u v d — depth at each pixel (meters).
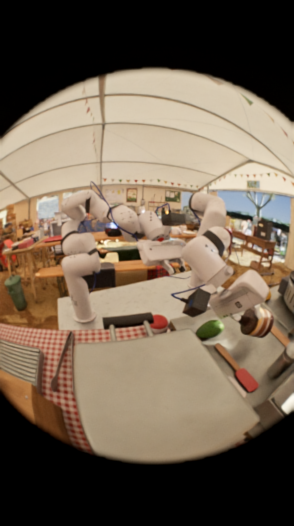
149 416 0.087
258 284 0.266
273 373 0.208
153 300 0.870
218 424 0.063
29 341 0.309
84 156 3.593
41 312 1.448
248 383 0.222
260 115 0.490
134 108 1.398
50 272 1.469
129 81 0.379
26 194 4.566
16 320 1.158
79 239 0.614
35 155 2.325
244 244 3.824
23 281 1.724
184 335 0.209
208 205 0.531
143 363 0.161
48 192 5.345
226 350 0.364
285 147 0.926
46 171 3.545
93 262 0.600
